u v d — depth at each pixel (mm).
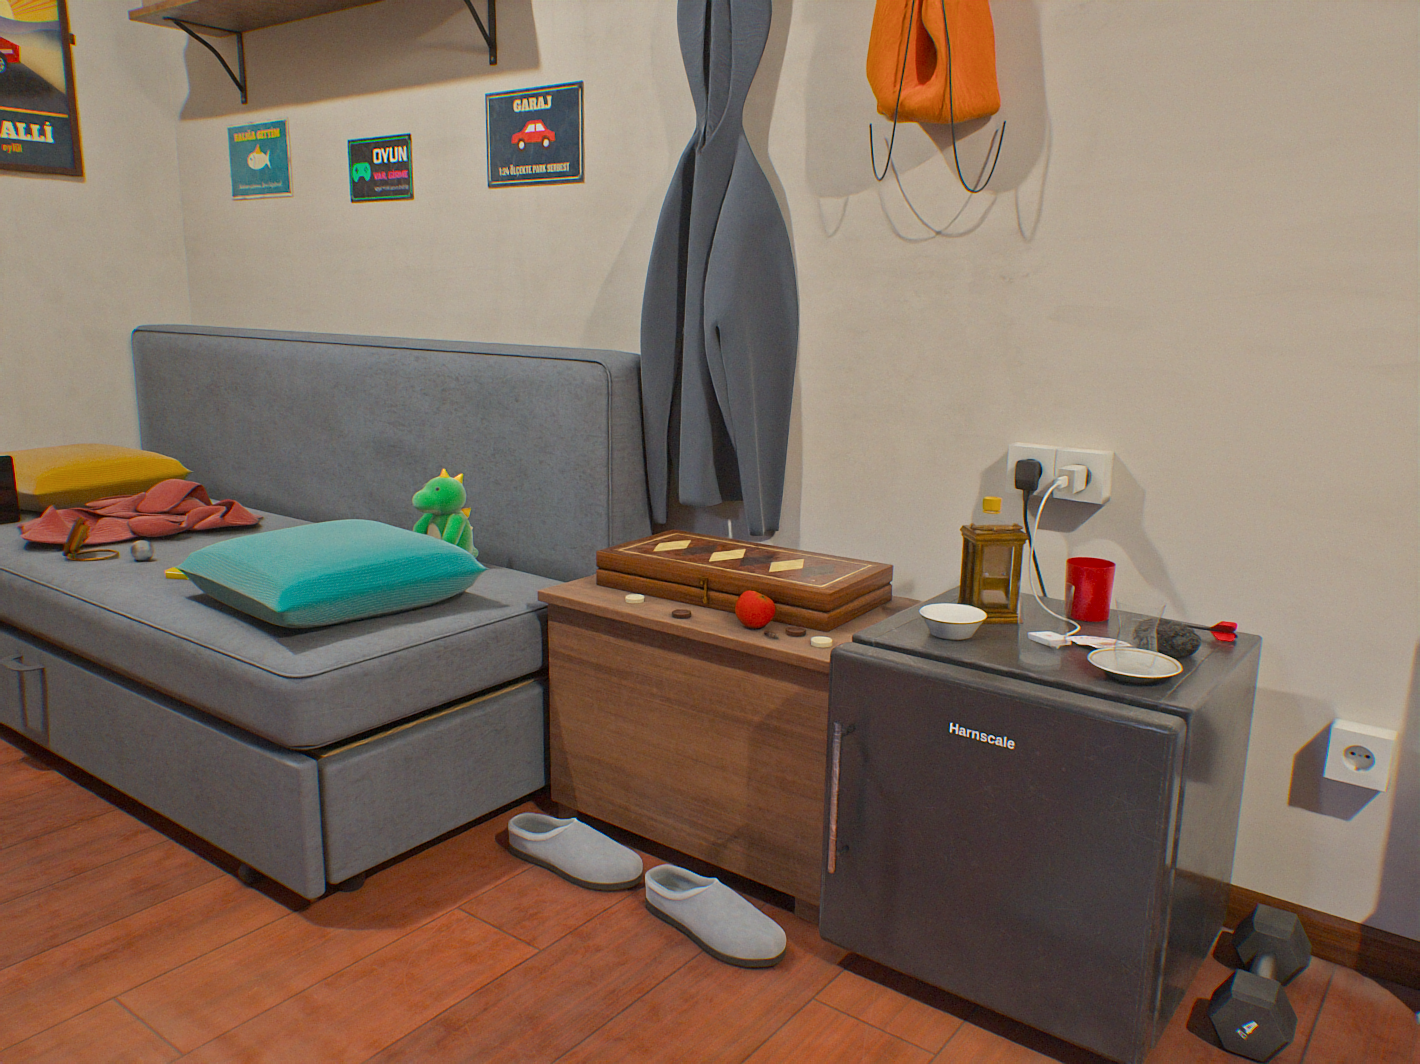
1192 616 1735
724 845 1837
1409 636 1560
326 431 2670
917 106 1750
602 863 1847
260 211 3074
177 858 1930
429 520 2251
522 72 2400
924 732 1477
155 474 2863
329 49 2780
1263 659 1682
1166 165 1651
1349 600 1598
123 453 2843
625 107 2246
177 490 2658
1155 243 1678
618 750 1952
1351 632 1604
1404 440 1525
